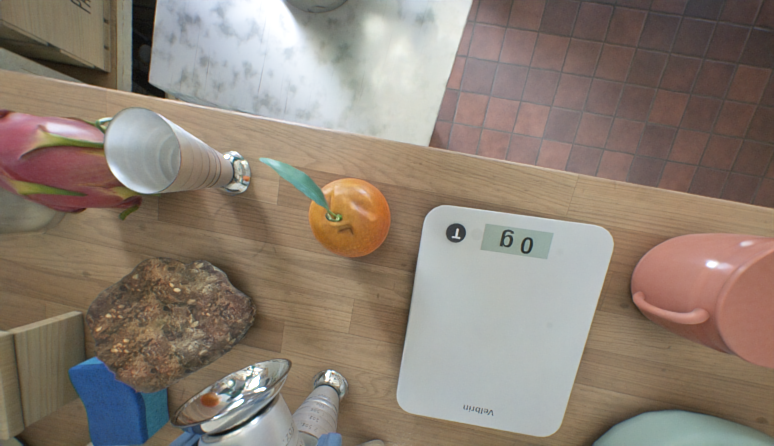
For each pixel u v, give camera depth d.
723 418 0.199
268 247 0.204
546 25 0.936
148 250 0.213
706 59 0.916
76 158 0.139
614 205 0.179
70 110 0.198
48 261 0.222
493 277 0.176
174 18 0.281
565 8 0.923
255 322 0.217
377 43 0.269
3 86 0.199
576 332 0.178
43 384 0.208
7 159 0.127
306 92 0.283
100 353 0.158
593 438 0.210
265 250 0.205
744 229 0.175
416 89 0.274
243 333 0.195
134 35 0.830
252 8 0.273
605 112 0.968
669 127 0.960
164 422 0.234
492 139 1.015
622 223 0.181
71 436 0.254
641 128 0.968
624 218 0.180
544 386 0.187
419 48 0.267
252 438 0.079
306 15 0.270
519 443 0.216
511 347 0.184
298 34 0.274
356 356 0.214
